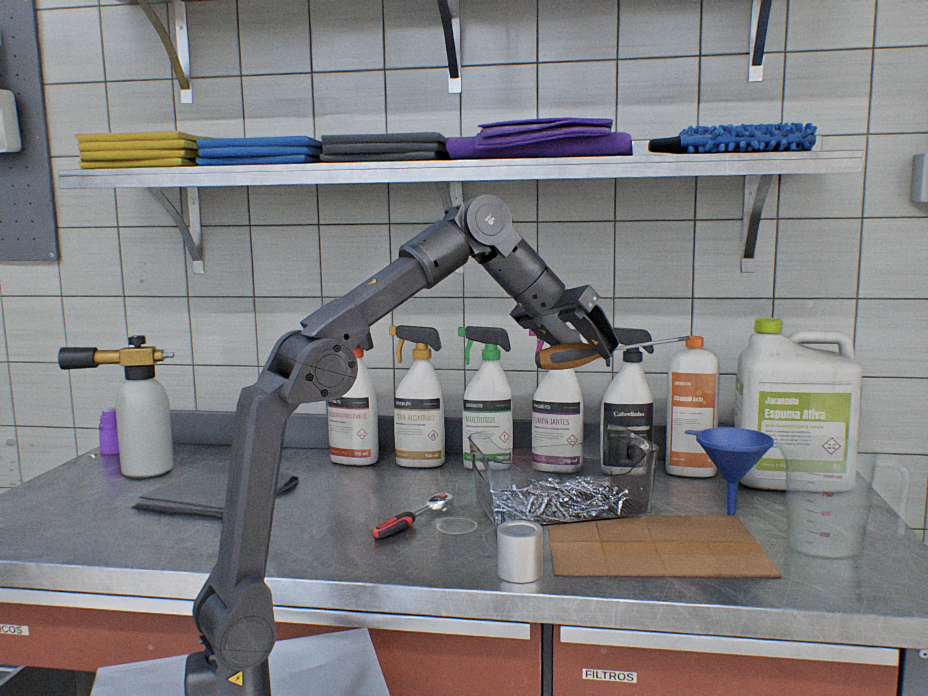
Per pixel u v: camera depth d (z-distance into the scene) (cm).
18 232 182.8
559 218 164.6
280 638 118.7
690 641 105.5
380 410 177.7
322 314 88.9
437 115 165.1
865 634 100.5
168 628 121.5
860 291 157.6
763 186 144.4
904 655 105.1
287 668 102.2
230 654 83.7
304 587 112.0
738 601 103.8
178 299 181.0
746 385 141.7
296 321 177.4
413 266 91.4
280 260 175.7
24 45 175.1
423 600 109.4
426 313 172.4
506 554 109.7
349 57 166.0
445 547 121.5
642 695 111.0
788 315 160.5
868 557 115.8
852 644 102.6
